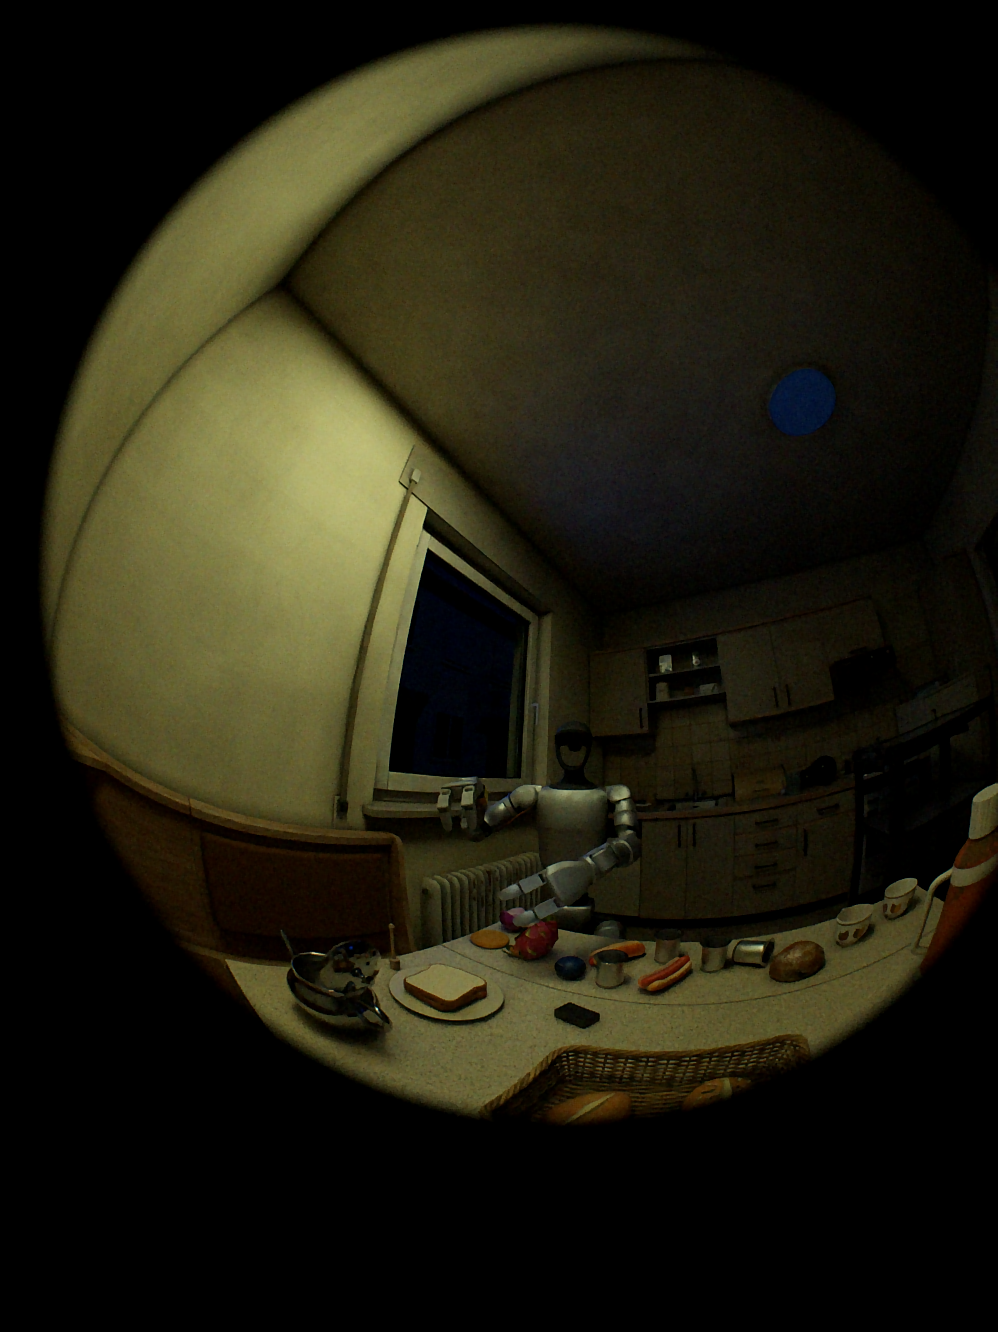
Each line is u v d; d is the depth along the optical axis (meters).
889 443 1.328
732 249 0.770
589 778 2.370
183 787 0.335
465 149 0.483
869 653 1.661
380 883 0.694
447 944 0.428
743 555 2.418
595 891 1.702
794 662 2.043
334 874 0.583
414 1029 0.129
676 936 0.423
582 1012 0.223
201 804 0.349
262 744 0.622
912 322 0.680
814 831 1.293
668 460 1.693
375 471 1.226
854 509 1.859
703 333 1.094
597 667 2.769
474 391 1.369
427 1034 0.126
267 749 0.631
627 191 0.649
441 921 0.763
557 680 2.265
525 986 0.311
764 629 2.256
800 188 0.442
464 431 1.557
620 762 2.605
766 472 1.698
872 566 2.212
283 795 0.621
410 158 0.466
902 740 0.854
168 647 0.424
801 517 1.996
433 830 1.063
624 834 0.723
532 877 0.474
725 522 2.100
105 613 0.225
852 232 0.495
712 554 2.422
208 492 0.588
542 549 2.419
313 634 0.878
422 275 0.897
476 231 0.778
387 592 1.193
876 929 0.171
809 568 2.532
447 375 1.290
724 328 1.059
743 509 1.980
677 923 1.403
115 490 0.259
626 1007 0.239
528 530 2.235
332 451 1.038
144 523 0.376
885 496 1.695
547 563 2.503
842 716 1.905
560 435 1.586
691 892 1.455
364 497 1.160
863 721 1.789
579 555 2.476
